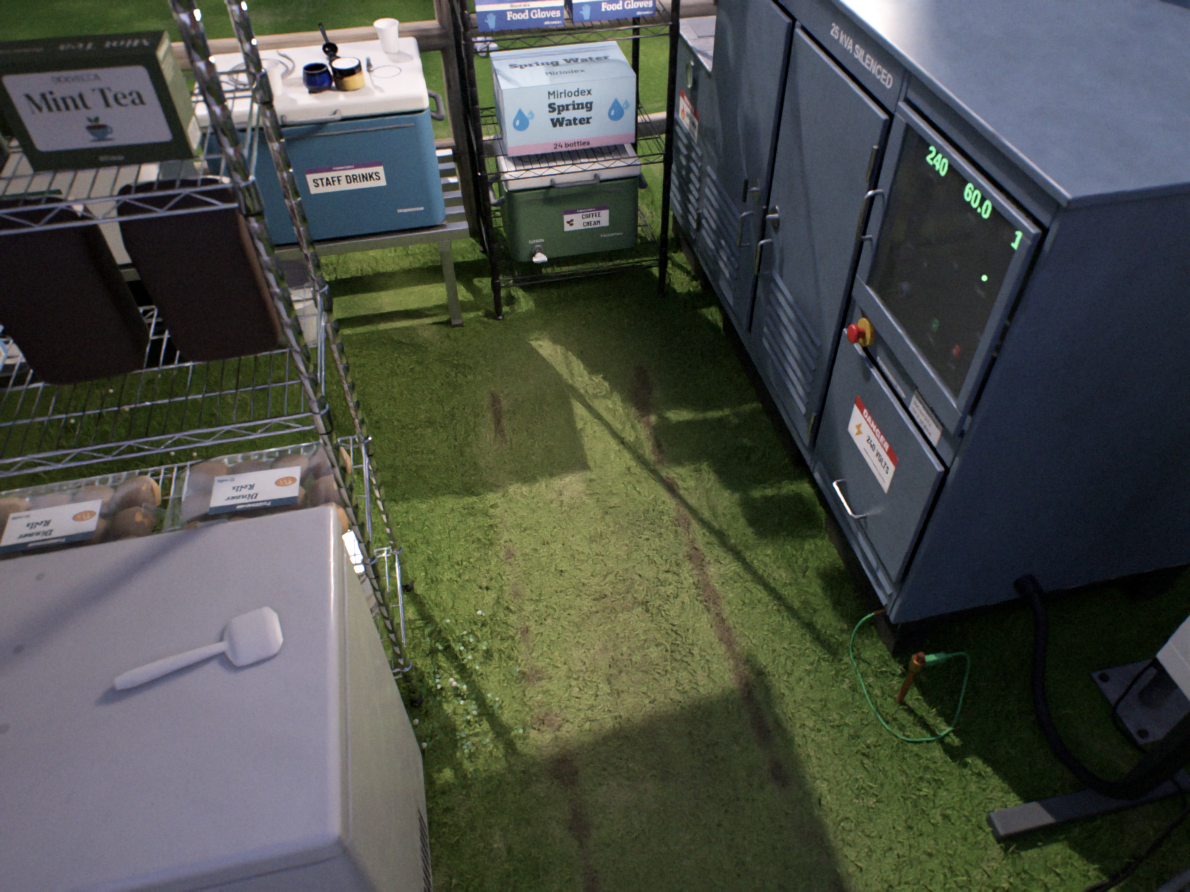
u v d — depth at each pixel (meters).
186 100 1.082
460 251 3.267
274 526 1.260
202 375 2.782
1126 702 1.964
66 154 1.055
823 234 1.934
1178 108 1.359
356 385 2.743
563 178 2.722
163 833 0.958
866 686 2.007
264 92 1.281
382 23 2.495
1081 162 1.242
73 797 0.987
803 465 2.483
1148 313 1.393
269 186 2.419
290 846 0.951
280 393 2.720
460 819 1.802
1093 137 1.294
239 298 1.318
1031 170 1.241
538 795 1.836
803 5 1.882
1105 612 2.142
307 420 2.635
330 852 0.971
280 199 2.453
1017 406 1.489
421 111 2.385
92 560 1.219
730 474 2.470
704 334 2.910
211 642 1.126
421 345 2.881
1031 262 1.358
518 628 2.121
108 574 1.202
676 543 2.300
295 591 1.181
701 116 2.680
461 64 2.760
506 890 1.706
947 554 1.788
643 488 2.435
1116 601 2.164
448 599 2.181
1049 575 1.955
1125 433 1.621
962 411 1.508
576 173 2.720
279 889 1.022
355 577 1.364
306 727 1.044
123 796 0.987
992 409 1.479
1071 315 1.355
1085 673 2.027
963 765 1.875
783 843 1.757
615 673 2.034
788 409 2.320
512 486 2.444
